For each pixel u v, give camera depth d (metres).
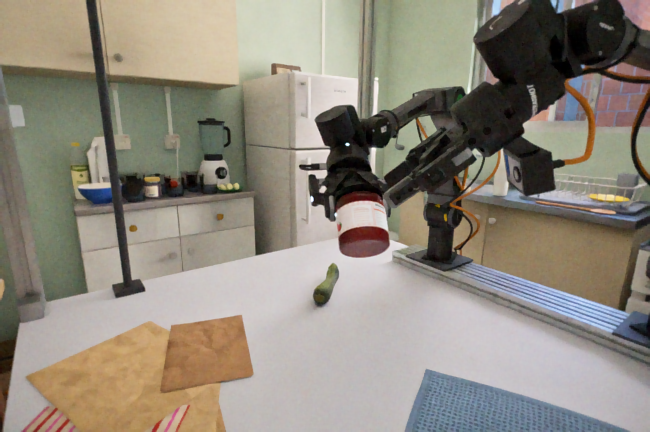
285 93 1.763
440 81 2.517
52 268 1.823
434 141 0.416
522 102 0.377
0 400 0.999
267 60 2.280
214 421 0.461
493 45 0.354
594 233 1.478
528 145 0.404
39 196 1.736
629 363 0.595
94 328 0.675
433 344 0.638
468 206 1.927
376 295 0.821
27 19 1.367
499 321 0.718
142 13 1.578
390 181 0.494
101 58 0.710
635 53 0.416
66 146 1.760
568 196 1.815
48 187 1.749
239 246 1.944
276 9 2.251
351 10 2.580
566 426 0.463
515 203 1.682
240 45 2.162
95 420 0.460
